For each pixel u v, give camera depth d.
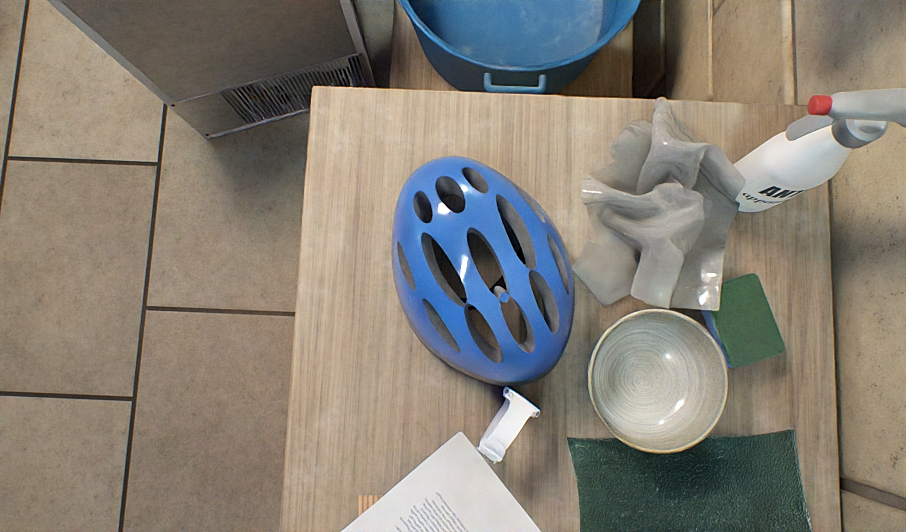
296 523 0.722
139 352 1.661
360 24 1.781
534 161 0.779
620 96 1.407
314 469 0.730
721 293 0.725
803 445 0.733
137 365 1.656
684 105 0.788
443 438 0.735
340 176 0.776
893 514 0.656
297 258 1.693
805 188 0.657
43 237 1.702
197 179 1.722
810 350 0.748
